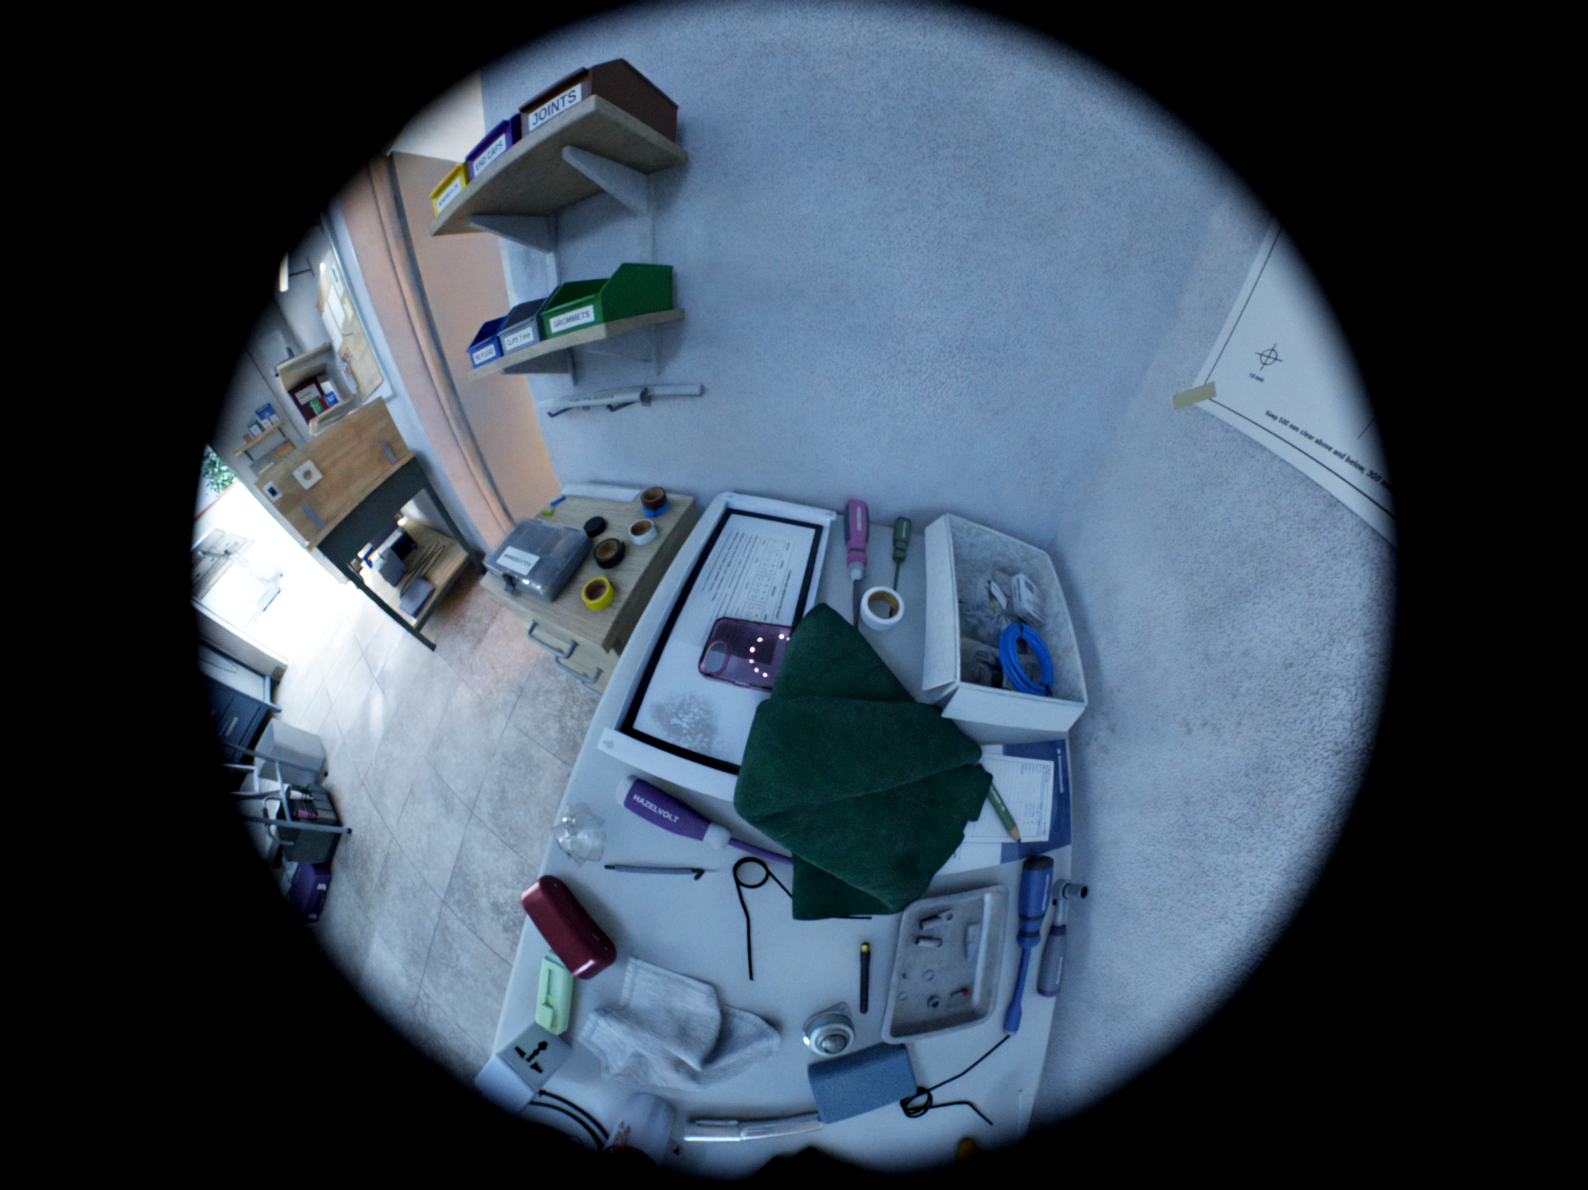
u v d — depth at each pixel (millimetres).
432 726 626
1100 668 295
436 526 1193
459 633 945
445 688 756
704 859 199
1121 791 176
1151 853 94
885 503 542
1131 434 249
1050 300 197
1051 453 366
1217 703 96
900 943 132
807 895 171
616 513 539
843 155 125
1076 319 198
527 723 805
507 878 401
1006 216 135
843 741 231
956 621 307
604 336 218
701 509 647
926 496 509
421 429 535
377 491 440
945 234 185
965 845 205
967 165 99
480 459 903
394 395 381
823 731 235
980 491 468
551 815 619
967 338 290
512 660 947
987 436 392
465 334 512
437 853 321
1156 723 167
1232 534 101
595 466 601
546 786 681
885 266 244
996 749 274
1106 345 199
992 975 91
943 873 187
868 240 219
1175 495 181
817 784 204
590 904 138
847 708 246
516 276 230
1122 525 286
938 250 206
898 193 156
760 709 253
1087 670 323
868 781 209
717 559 429
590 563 456
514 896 369
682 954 125
